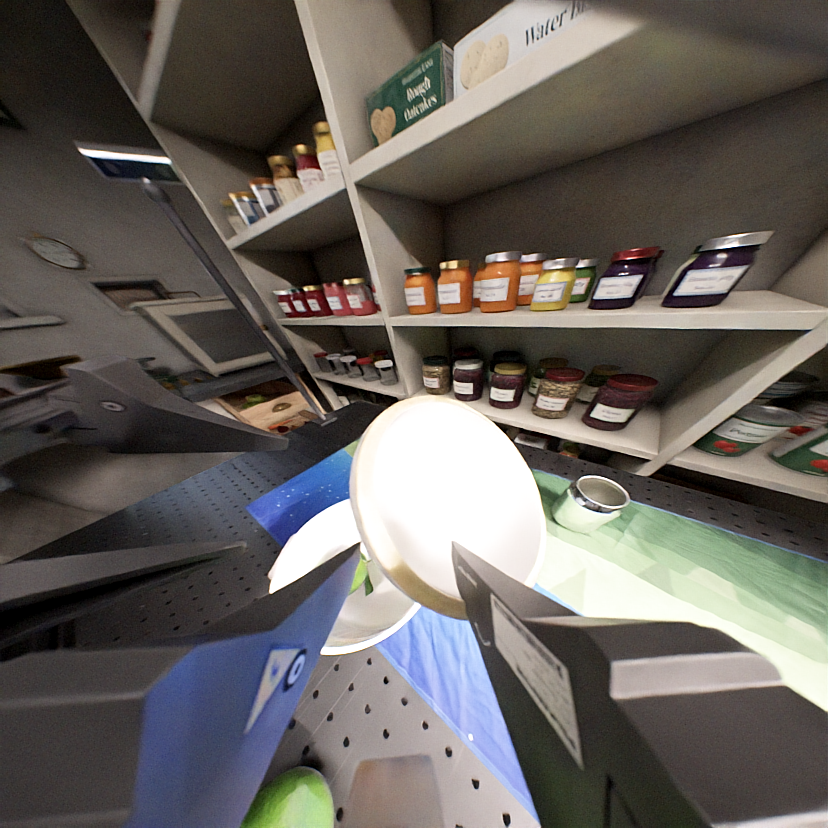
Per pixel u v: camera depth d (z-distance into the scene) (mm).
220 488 480
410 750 186
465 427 181
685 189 347
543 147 328
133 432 104
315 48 288
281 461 544
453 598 79
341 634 219
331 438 610
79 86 686
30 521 837
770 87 256
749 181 316
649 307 326
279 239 657
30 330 792
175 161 576
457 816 161
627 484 393
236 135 599
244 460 559
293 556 258
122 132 763
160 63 411
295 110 541
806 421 383
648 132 319
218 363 962
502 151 327
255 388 1369
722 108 284
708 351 459
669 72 221
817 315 224
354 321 628
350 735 195
